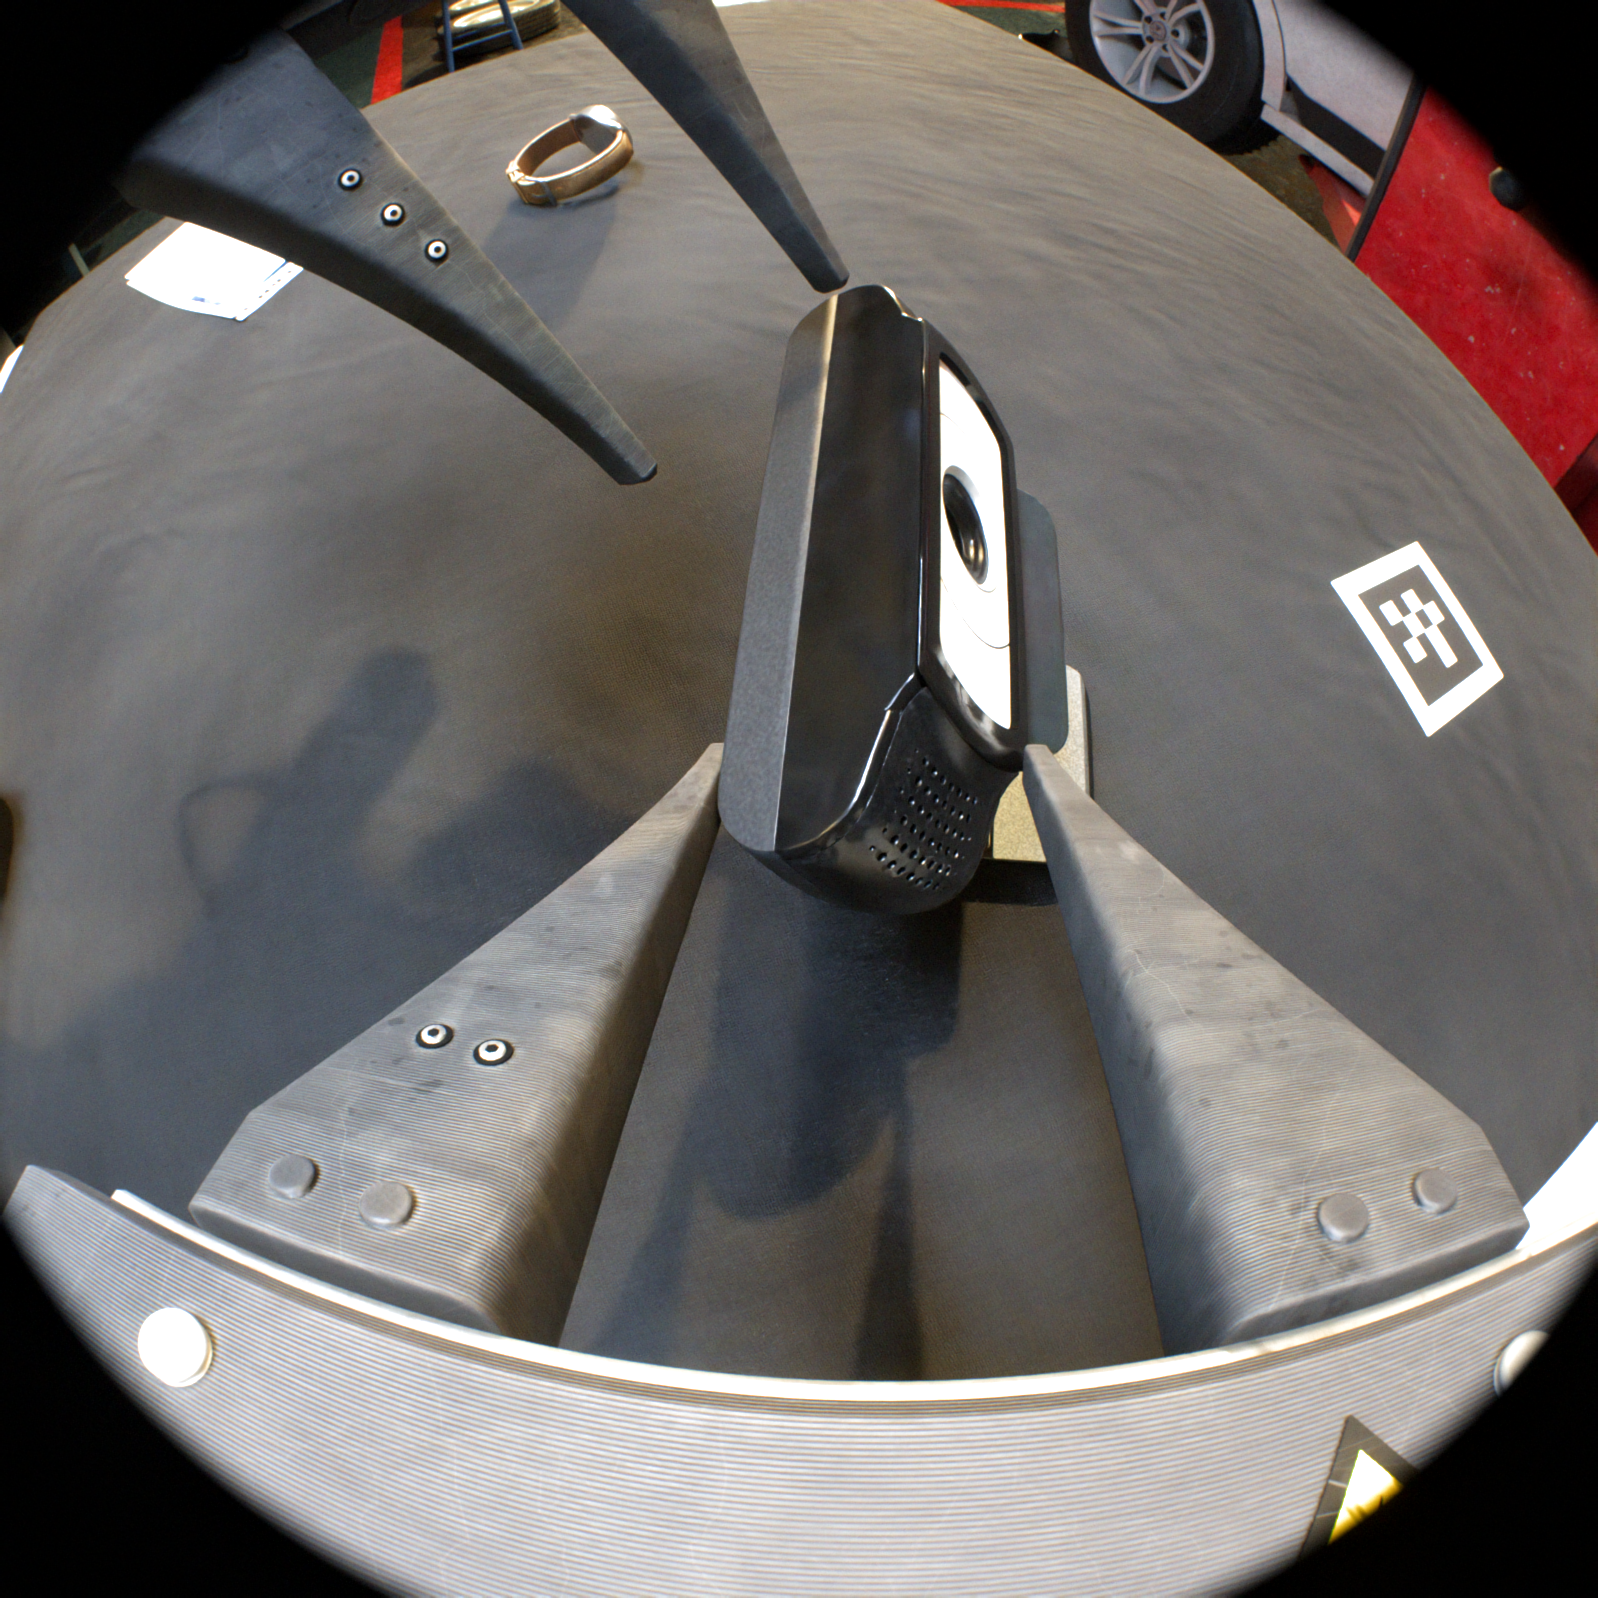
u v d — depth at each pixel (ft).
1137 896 0.293
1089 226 1.165
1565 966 0.696
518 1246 0.164
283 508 0.933
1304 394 1.020
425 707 0.818
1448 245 1.480
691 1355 0.593
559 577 0.875
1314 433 0.988
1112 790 0.786
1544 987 0.689
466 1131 0.187
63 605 0.898
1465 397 1.074
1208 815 0.776
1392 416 1.022
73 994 0.683
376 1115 0.188
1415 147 1.347
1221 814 0.776
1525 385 1.486
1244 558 0.893
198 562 0.907
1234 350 1.048
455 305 0.302
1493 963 0.706
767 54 1.512
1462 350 1.662
